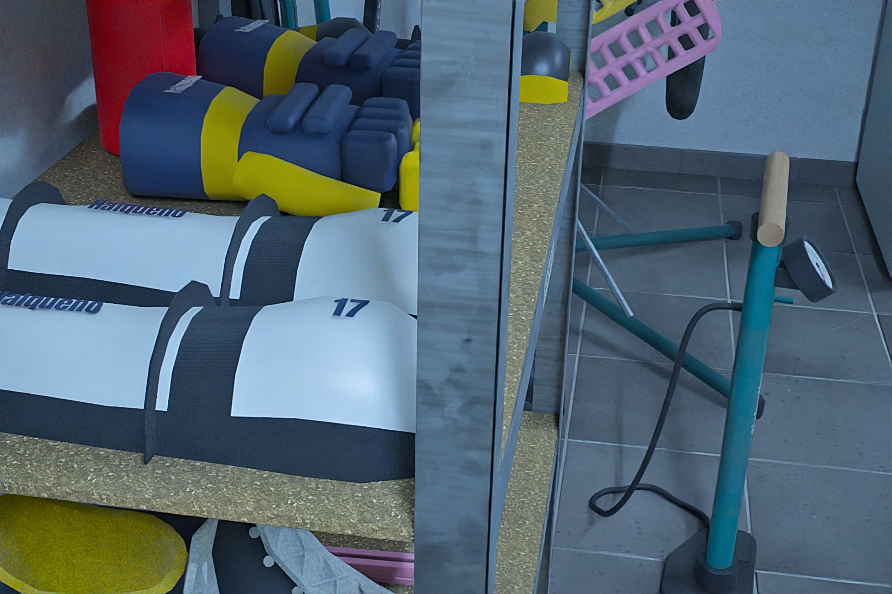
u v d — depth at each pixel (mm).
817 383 2360
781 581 1842
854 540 1934
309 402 599
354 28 1071
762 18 3117
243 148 872
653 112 3269
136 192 900
